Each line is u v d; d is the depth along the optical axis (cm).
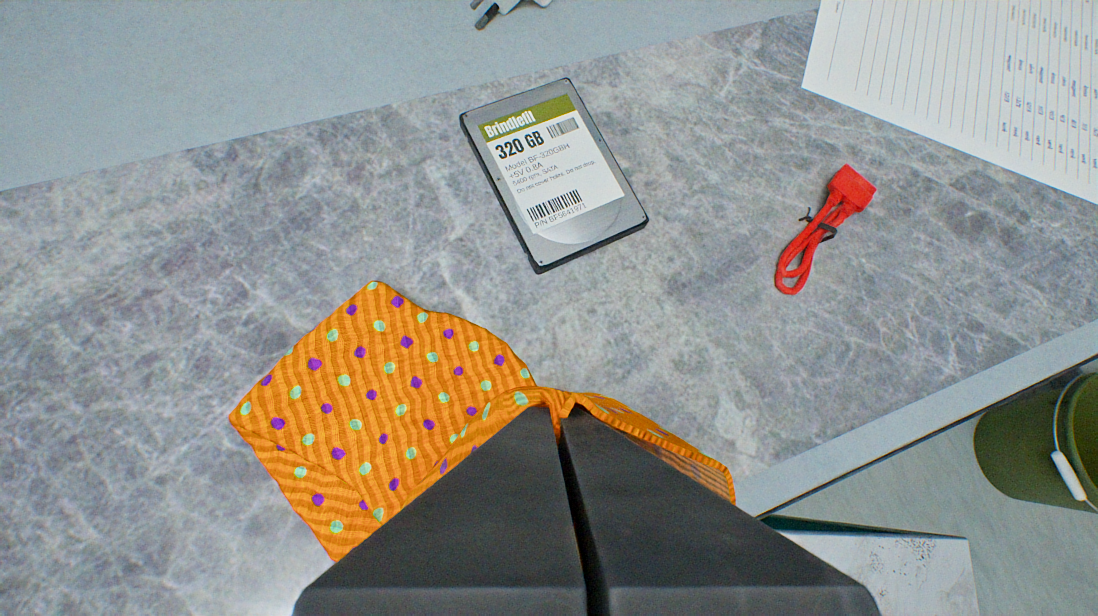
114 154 29.1
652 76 35.6
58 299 26.6
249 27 32.4
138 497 24.8
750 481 29.3
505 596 5.1
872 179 35.9
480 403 27.7
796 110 36.6
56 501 24.3
